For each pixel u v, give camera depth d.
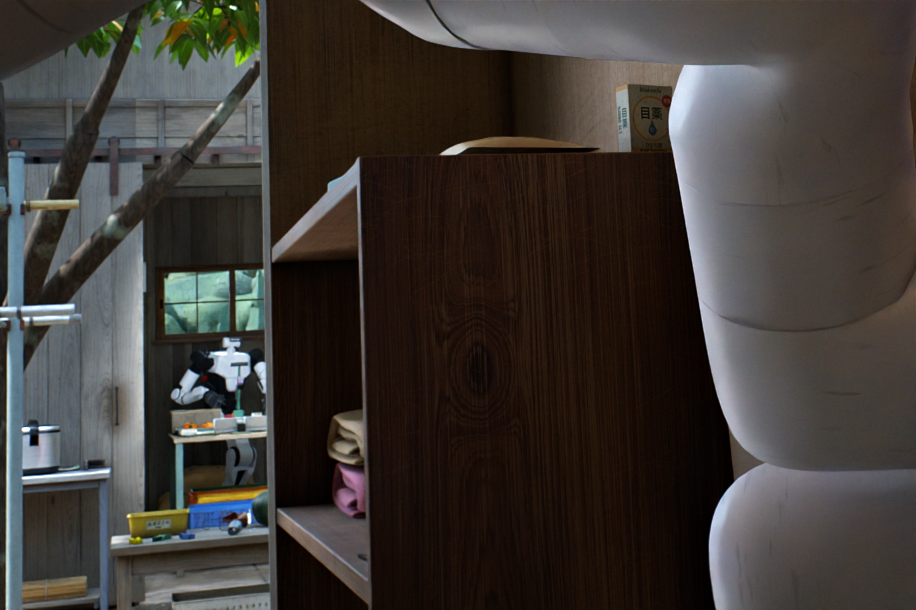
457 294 1.305
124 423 8.065
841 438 0.558
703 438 1.358
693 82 0.530
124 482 8.019
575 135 1.999
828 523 0.603
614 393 1.338
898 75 0.516
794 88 0.491
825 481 0.618
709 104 0.520
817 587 0.595
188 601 5.478
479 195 1.325
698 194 0.540
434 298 1.298
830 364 0.547
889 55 0.500
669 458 1.345
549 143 1.495
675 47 0.457
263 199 2.289
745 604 0.602
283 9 2.241
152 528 5.632
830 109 0.503
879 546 0.596
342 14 2.269
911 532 0.596
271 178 2.197
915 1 0.491
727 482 1.359
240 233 13.011
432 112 2.291
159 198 5.595
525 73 2.249
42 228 5.266
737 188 0.525
